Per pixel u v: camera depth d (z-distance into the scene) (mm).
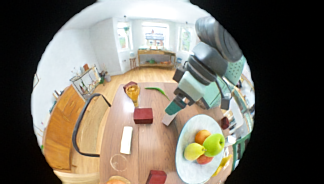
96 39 1009
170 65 2200
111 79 2087
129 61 2252
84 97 1392
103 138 227
